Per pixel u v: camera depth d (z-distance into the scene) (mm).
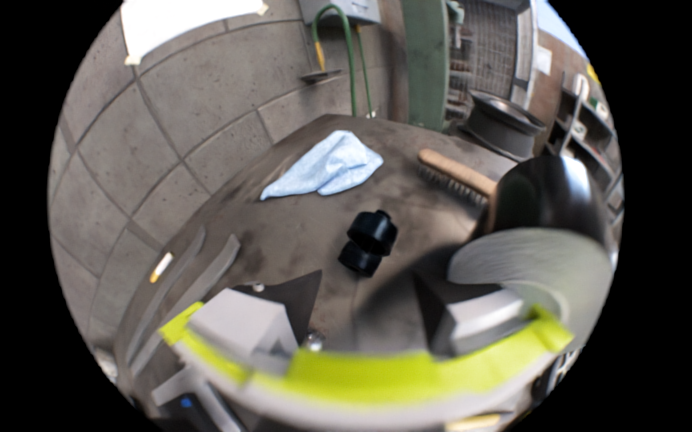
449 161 169
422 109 627
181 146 207
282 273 154
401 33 588
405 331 97
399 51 651
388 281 131
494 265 52
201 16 92
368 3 234
